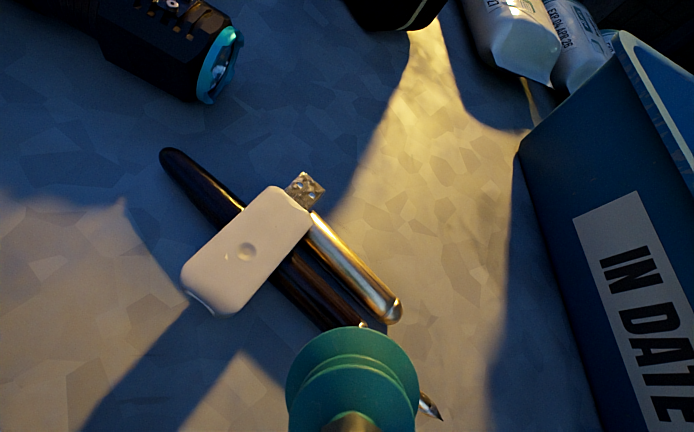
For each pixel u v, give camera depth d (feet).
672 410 0.490
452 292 0.558
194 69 0.411
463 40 0.940
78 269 0.349
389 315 0.447
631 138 0.578
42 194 0.361
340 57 0.674
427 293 0.535
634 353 0.541
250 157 0.492
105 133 0.415
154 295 0.370
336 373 0.229
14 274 0.325
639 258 0.548
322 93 0.610
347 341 0.267
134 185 0.406
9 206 0.345
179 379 0.349
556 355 0.606
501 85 0.933
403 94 0.717
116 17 0.380
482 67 0.926
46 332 0.319
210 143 0.473
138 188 0.407
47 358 0.312
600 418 0.592
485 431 0.482
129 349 0.341
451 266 0.580
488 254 0.634
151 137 0.439
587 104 0.657
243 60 0.560
